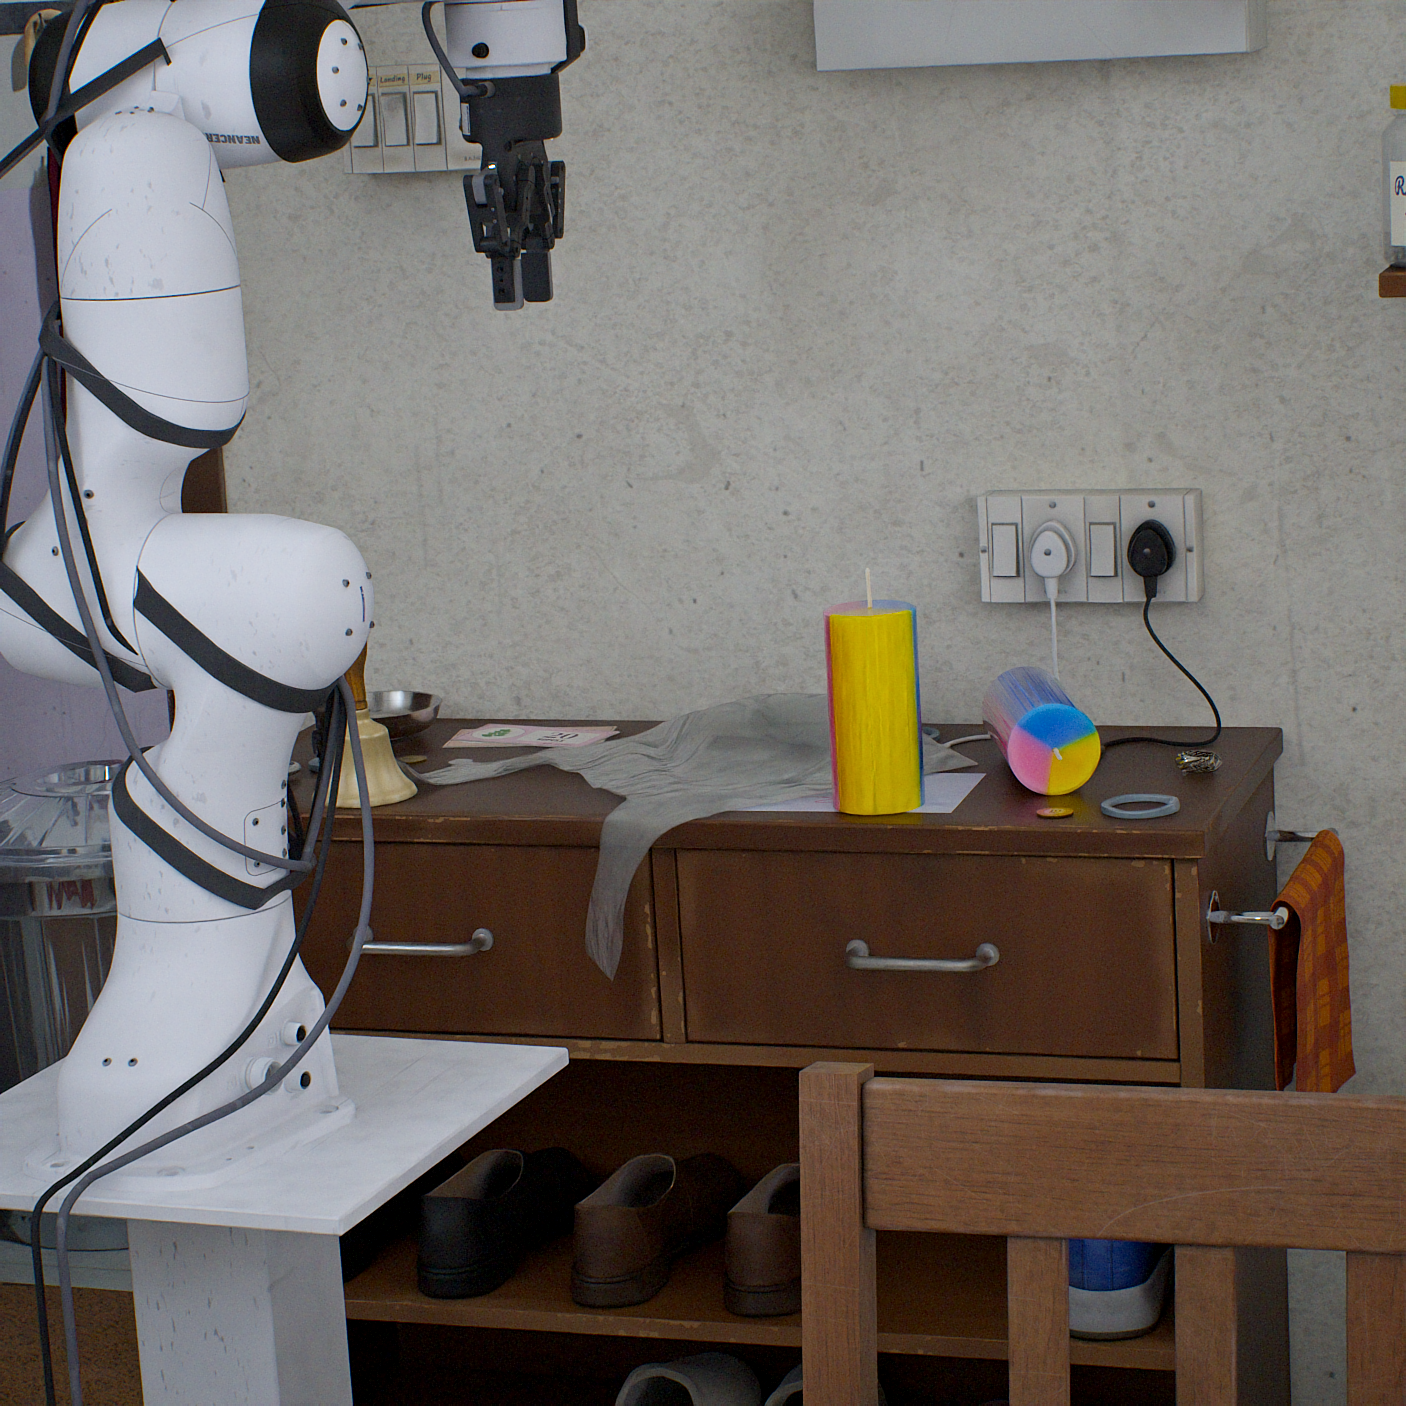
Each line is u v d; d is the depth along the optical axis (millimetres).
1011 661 3075
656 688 3173
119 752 5083
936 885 2783
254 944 2355
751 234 3063
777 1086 3206
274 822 2361
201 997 2329
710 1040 2866
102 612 2304
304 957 2955
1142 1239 1976
